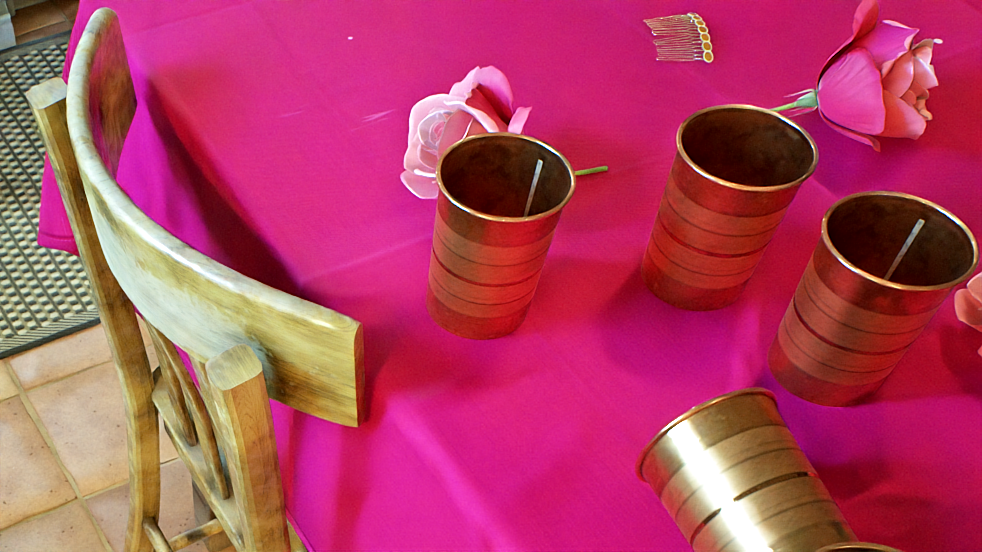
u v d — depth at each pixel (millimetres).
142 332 1793
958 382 691
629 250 766
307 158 831
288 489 936
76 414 1700
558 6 932
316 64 897
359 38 916
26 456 1657
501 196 712
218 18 937
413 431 681
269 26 929
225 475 1046
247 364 675
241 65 899
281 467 933
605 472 660
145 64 903
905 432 670
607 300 740
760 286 742
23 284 1855
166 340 839
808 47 888
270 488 770
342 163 827
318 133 847
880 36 789
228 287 666
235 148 840
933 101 845
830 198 788
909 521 635
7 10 2202
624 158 820
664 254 716
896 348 641
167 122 894
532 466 664
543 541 634
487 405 692
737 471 573
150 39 923
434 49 904
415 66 892
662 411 685
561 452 670
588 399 692
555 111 854
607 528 638
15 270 1875
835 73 788
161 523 1582
